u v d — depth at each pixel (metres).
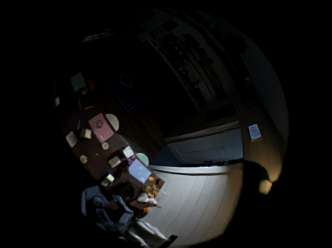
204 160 2.406
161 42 2.396
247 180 0.128
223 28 0.586
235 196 0.529
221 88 2.655
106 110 1.785
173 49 2.264
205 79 2.760
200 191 0.868
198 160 2.529
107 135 0.933
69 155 0.936
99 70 1.697
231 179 0.740
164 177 1.436
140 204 0.919
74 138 0.610
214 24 0.666
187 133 2.258
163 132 2.857
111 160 0.881
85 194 0.468
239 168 0.763
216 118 2.002
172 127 3.197
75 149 0.599
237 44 0.479
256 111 1.196
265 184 0.084
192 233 0.372
